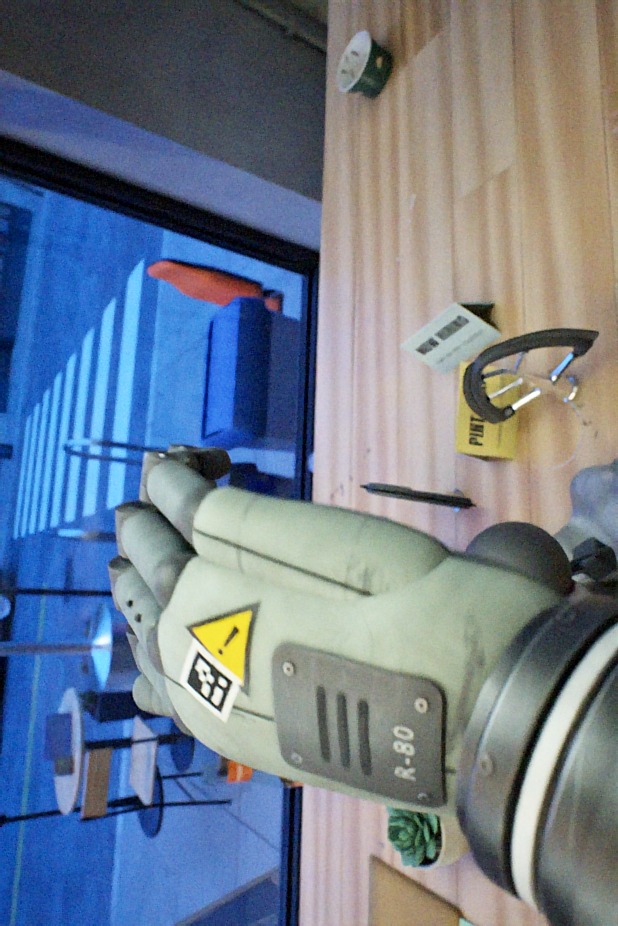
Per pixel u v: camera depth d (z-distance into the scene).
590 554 0.457
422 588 0.127
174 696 0.163
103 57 1.443
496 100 0.784
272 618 0.139
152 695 0.215
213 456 0.215
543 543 0.393
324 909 0.879
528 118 0.734
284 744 0.143
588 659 0.104
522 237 0.720
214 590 0.148
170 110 1.523
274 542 0.141
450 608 0.123
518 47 0.762
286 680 0.136
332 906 0.864
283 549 0.140
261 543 0.142
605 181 0.633
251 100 1.664
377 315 0.948
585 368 0.628
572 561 0.456
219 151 1.586
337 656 0.130
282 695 0.138
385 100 1.002
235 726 0.151
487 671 0.118
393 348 0.904
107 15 1.462
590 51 0.669
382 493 0.673
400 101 0.965
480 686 0.118
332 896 0.867
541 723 0.101
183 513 0.156
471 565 0.130
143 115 1.481
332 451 1.008
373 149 1.015
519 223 0.727
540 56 0.729
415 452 0.835
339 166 1.103
